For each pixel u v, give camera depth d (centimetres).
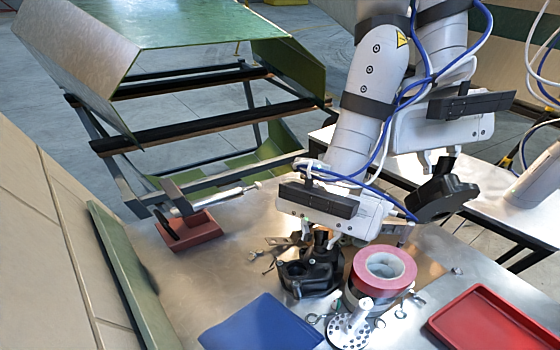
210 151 231.6
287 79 124.6
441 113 31.9
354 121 32.1
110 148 86.4
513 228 58.5
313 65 100.1
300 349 40.2
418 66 35.7
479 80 156.2
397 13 28.7
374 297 35.3
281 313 43.9
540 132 285.6
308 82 109.1
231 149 235.3
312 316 44.6
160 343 33.5
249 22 83.9
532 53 131.8
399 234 57.4
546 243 55.8
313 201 34.0
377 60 27.7
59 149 223.3
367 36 27.4
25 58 370.9
